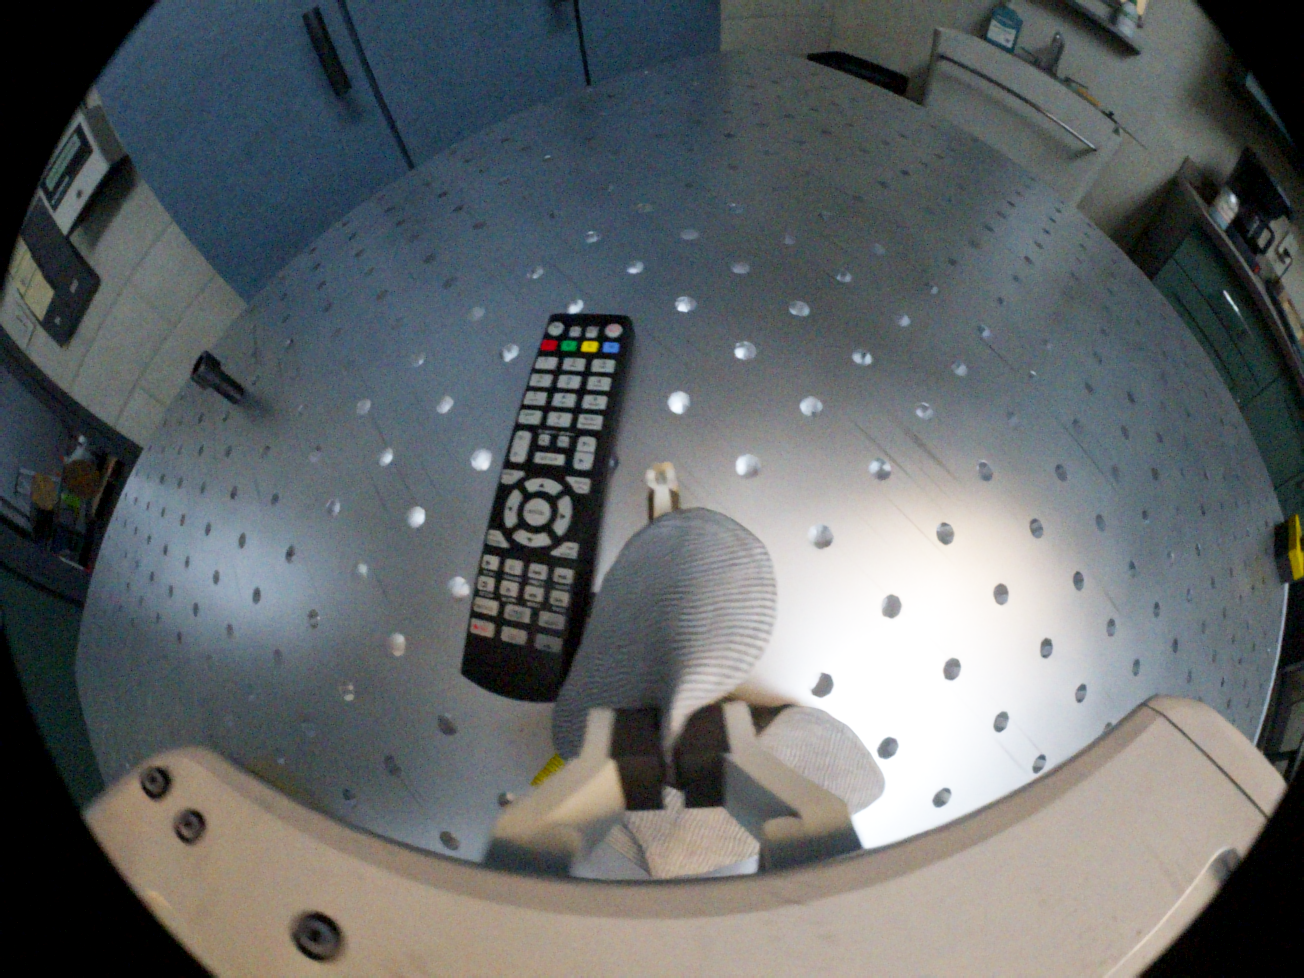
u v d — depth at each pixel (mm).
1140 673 143
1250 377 347
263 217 326
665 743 69
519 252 284
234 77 143
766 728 113
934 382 229
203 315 543
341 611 187
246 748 143
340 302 284
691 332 246
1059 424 216
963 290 260
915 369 233
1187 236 386
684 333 246
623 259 274
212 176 217
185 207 207
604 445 200
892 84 1033
